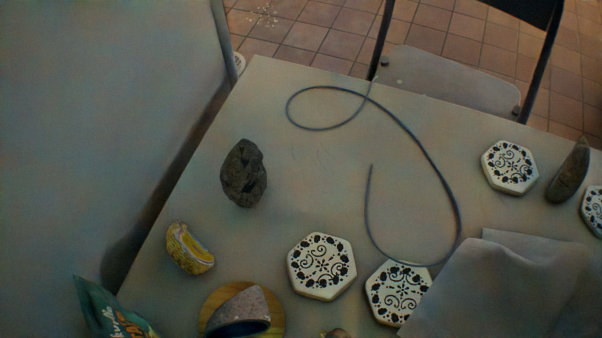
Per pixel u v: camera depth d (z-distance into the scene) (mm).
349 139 659
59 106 437
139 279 561
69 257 514
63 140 457
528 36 1824
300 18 1930
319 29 1884
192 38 646
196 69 685
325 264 547
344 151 649
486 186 605
